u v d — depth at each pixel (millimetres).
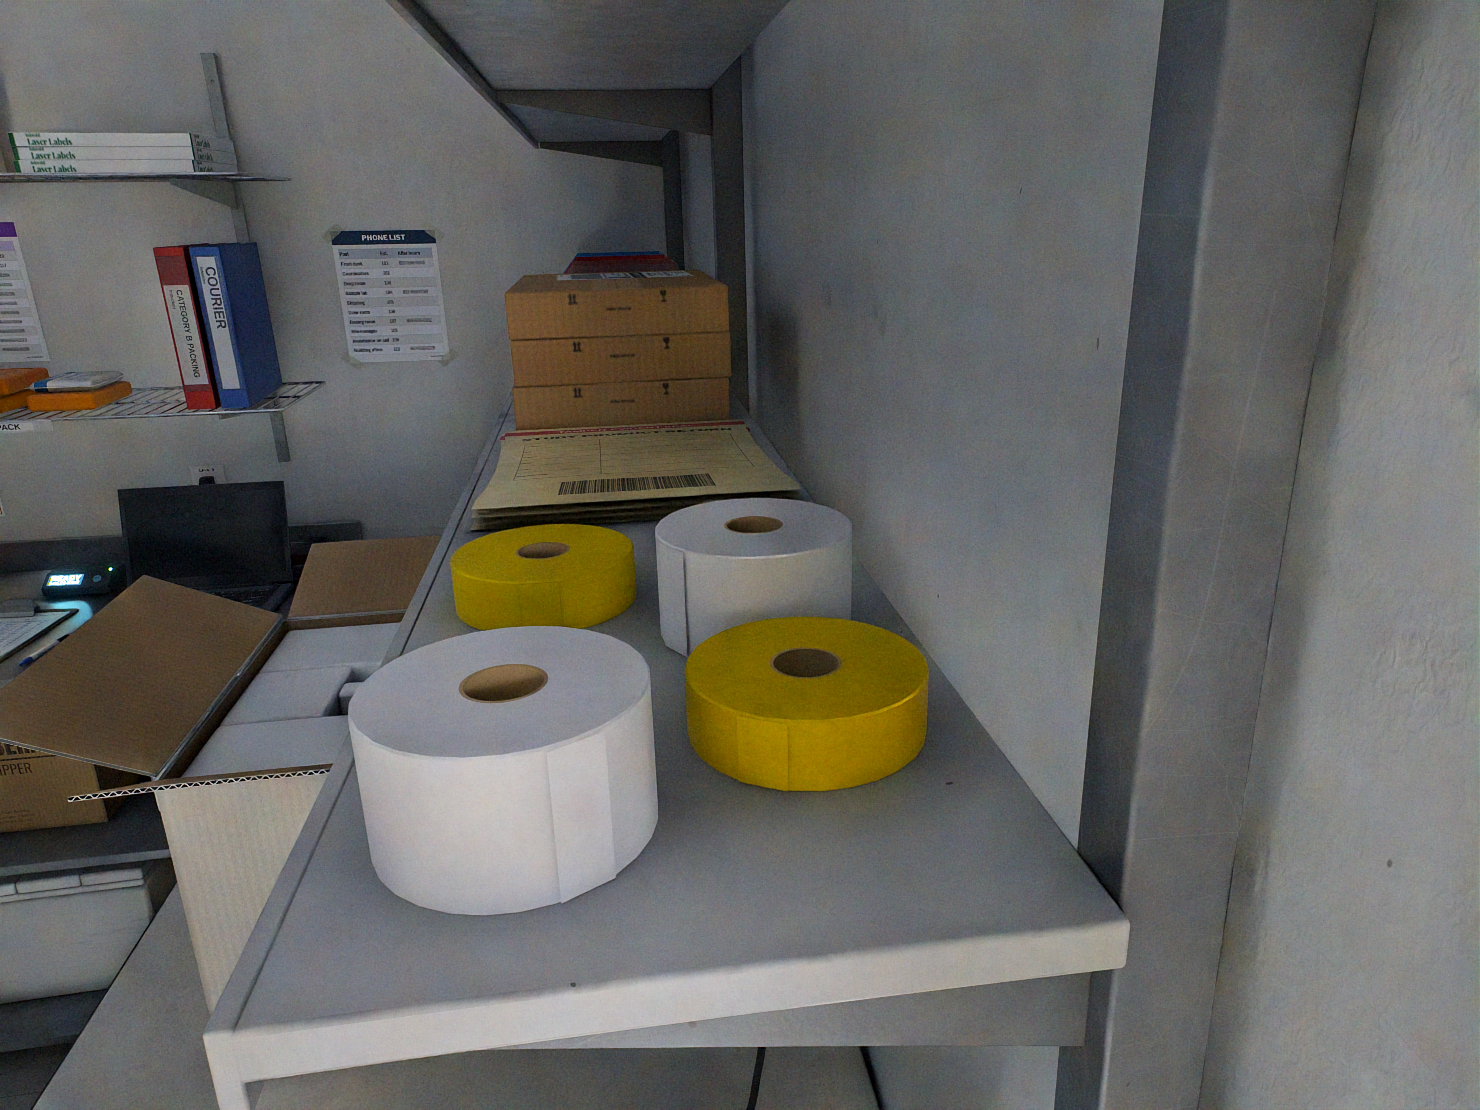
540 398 995
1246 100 241
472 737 308
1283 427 270
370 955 300
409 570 1252
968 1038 341
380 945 304
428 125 2129
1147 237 274
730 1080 913
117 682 941
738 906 316
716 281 1042
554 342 978
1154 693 292
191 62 2036
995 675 555
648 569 613
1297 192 250
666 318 987
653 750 351
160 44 2019
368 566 1256
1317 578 294
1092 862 333
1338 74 242
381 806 314
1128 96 380
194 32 2020
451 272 2228
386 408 2301
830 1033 332
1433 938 262
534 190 2198
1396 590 265
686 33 833
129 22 2001
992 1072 607
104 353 2183
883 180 705
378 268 2203
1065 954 307
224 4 2012
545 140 2072
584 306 972
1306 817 307
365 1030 279
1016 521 511
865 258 767
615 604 540
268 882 888
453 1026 283
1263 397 266
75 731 857
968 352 562
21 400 1974
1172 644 287
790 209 1050
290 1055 278
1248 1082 348
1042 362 468
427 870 313
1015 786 377
